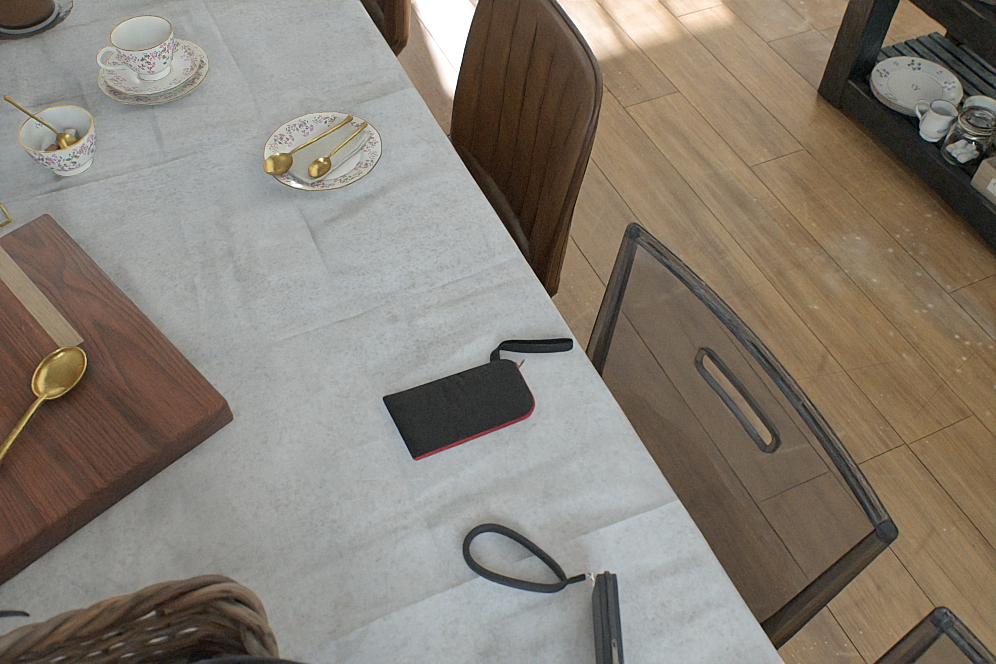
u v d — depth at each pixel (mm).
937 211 2270
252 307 1096
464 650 847
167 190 1219
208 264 1138
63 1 1488
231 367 1042
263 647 692
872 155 2396
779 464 1826
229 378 1033
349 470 962
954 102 2327
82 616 702
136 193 1215
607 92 2547
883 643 1607
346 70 1379
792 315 2062
